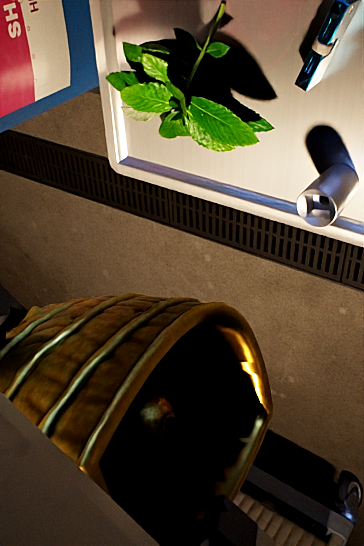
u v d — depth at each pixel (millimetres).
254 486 1771
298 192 456
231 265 1532
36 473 68
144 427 129
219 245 1518
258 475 1725
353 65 378
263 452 1922
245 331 137
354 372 1488
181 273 1666
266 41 403
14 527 59
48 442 76
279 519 1457
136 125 515
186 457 154
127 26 463
